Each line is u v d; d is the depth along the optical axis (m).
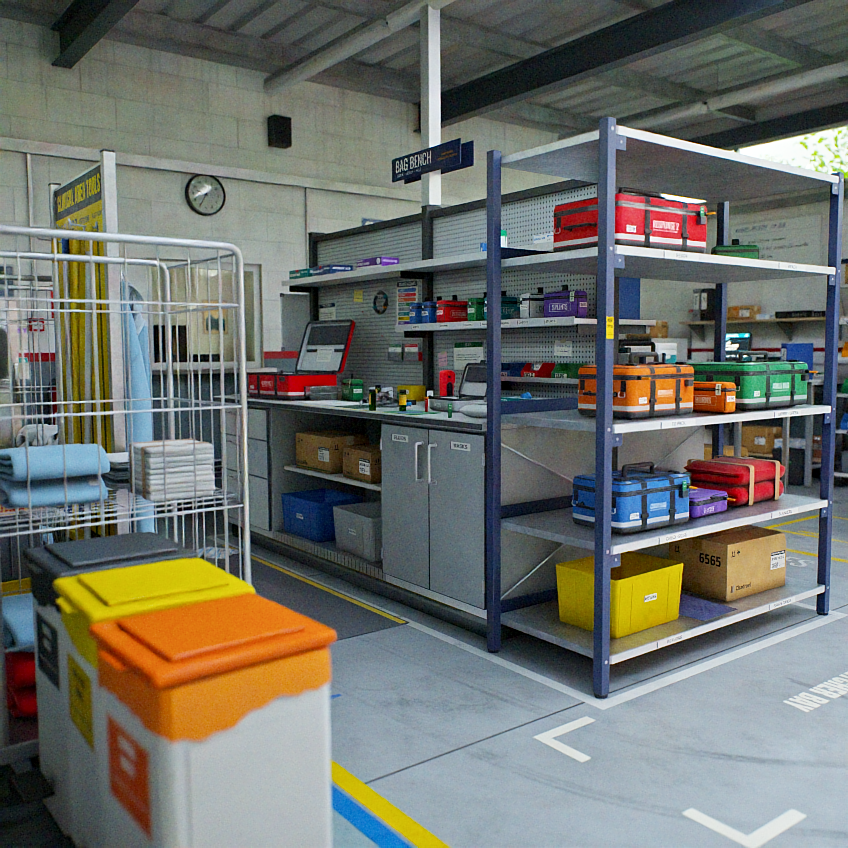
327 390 4.697
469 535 3.434
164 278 2.955
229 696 1.370
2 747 2.183
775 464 3.669
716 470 3.577
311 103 6.730
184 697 1.322
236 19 5.889
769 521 5.783
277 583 4.303
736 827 2.096
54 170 5.623
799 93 7.572
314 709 1.478
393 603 3.967
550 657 3.260
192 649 1.374
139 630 1.470
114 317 2.926
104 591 1.710
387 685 2.998
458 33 5.882
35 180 5.557
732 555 3.487
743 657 3.246
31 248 5.549
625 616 3.062
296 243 6.730
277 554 4.937
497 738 2.584
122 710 1.440
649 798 2.234
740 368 3.356
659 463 3.927
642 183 3.550
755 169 3.286
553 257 2.984
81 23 5.188
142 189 5.977
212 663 1.349
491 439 3.240
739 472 3.505
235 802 1.392
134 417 3.073
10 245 5.493
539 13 5.730
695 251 3.104
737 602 3.480
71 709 1.810
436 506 3.600
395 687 2.979
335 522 4.415
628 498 2.989
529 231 4.058
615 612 3.031
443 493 3.556
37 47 5.514
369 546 4.135
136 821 1.416
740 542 3.515
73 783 1.836
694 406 3.321
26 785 2.023
